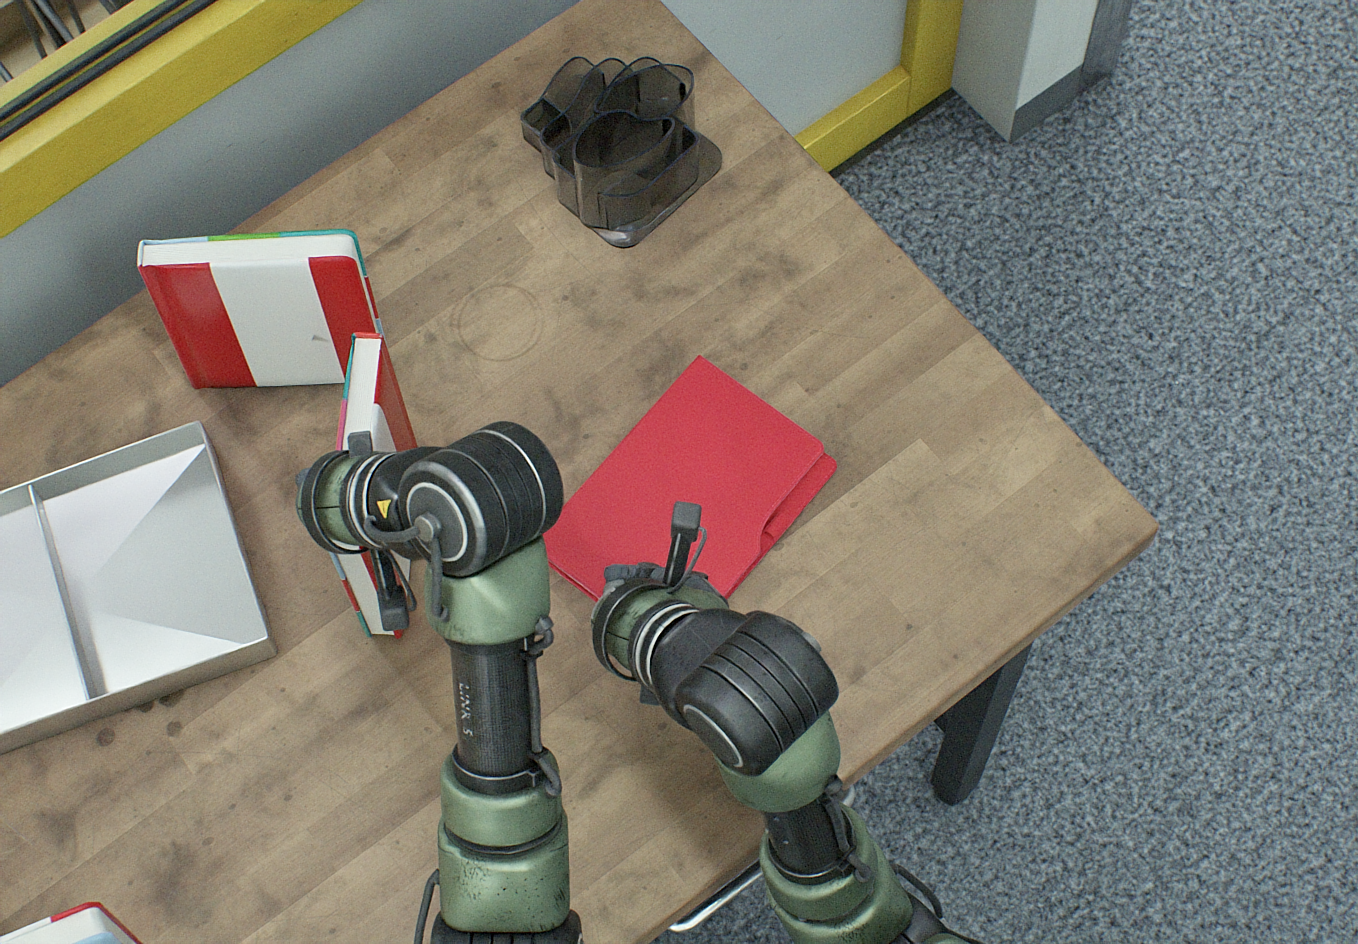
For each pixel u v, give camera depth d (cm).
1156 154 280.5
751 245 184.0
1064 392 266.6
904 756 248.2
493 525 124.3
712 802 164.3
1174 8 290.1
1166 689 250.7
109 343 181.5
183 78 179.3
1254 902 240.0
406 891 161.9
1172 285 272.5
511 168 187.6
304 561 173.0
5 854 163.4
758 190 186.2
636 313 181.5
